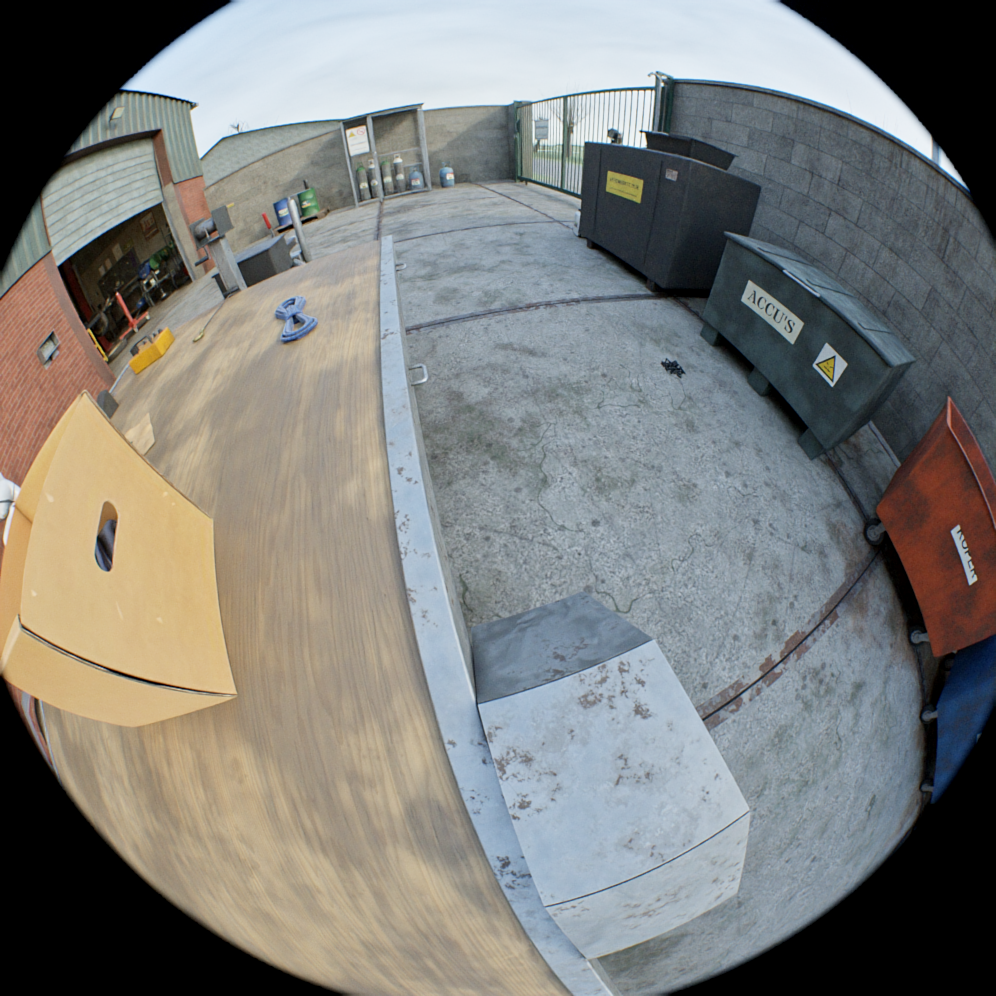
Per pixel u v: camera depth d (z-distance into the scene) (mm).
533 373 1396
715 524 968
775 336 1095
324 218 4597
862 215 713
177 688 194
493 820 219
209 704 254
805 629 721
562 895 115
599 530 980
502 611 853
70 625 76
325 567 399
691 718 240
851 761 366
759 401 1310
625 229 1840
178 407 638
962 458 299
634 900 104
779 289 970
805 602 773
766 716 594
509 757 244
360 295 859
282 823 185
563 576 904
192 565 329
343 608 368
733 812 142
